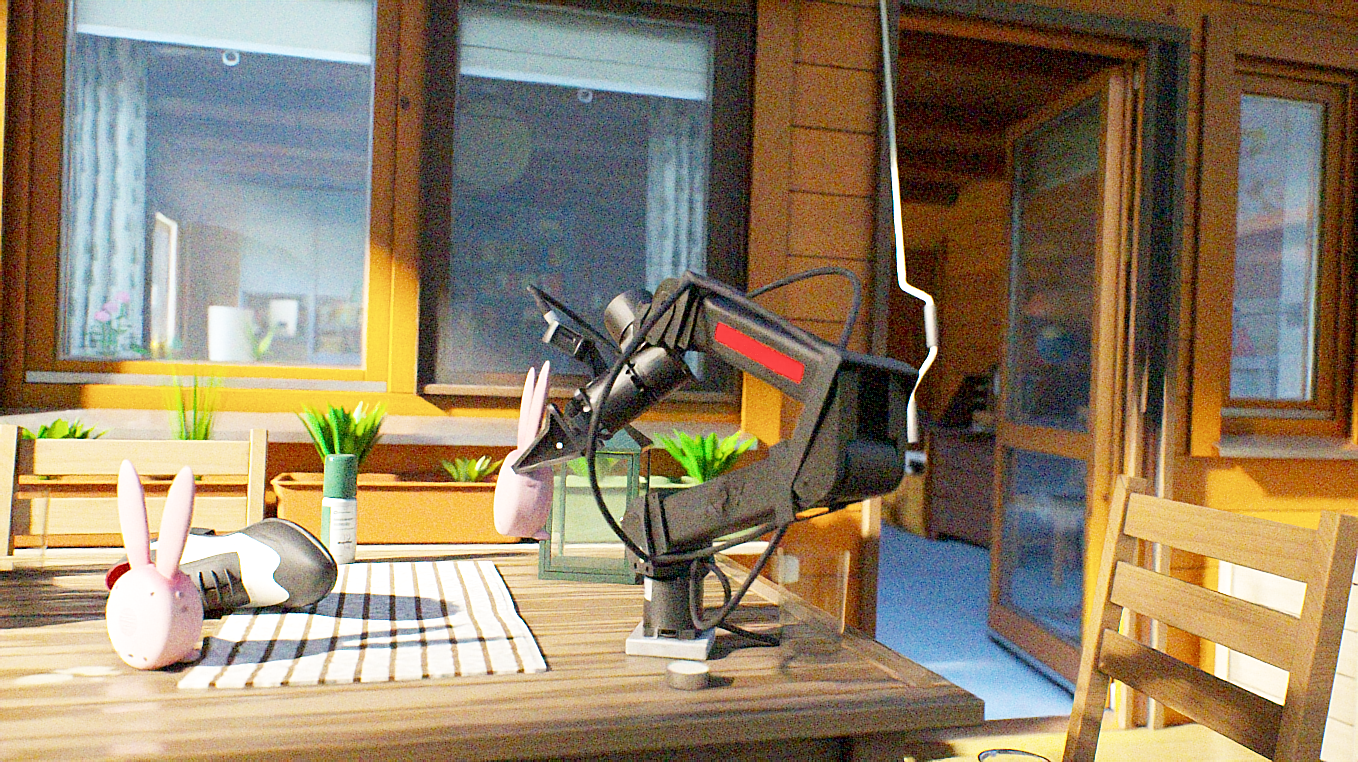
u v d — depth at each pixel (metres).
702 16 2.731
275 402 2.453
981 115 5.243
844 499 0.838
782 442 0.873
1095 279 3.247
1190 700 1.290
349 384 2.508
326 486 1.391
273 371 2.467
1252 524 1.245
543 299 1.061
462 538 2.355
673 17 2.712
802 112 2.765
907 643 3.965
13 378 2.308
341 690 0.869
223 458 1.839
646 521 1.013
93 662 0.919
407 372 2.531
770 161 2.723
